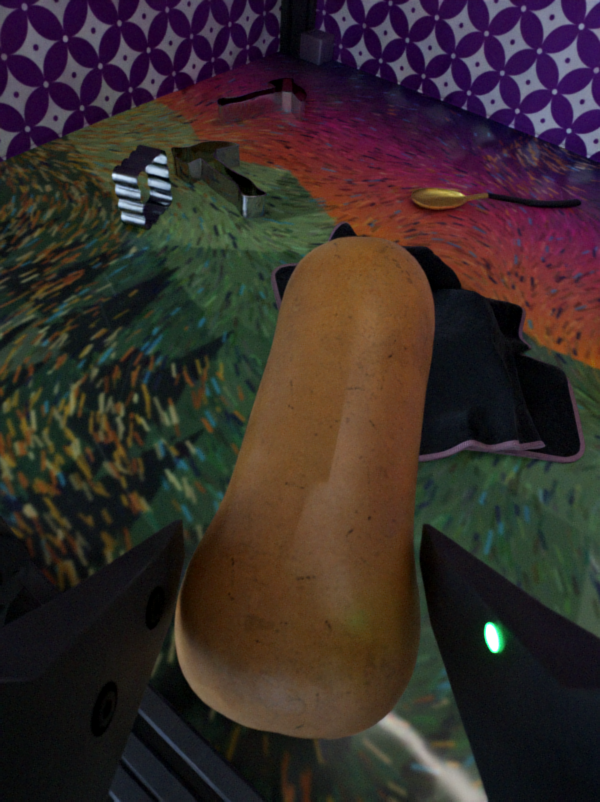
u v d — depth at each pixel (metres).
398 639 0.105
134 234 0.505
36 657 0.070
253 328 0.438
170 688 0.273
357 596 0.102
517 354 0.414
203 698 0.109
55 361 0.402
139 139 0.618
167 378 0.400
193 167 0.553
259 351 0.423
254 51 0.779
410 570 0.116
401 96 0.746
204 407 0.385
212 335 0.430
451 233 0.544
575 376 0.432
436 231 0.544
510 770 0.079
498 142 0.681
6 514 0.324
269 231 0.523
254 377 0.406
